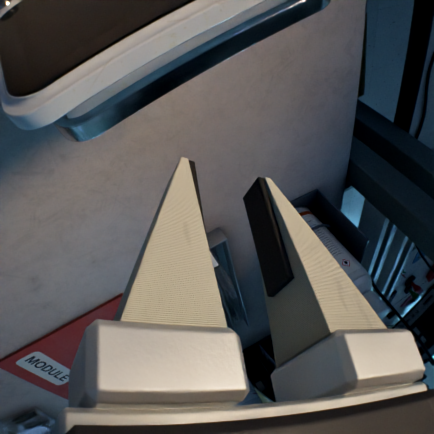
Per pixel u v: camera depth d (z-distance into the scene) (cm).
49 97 15.0
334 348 6.7
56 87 15.1
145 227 45.9
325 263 8.6
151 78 18.2
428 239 47.7
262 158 47.5
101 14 16.7
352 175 58.5
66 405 67.2
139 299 5.9
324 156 53.3
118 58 15.2
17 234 37.5
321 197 57.0
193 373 5.1
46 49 16.5
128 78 20.4
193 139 40.5
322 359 6.9
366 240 50.3
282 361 8.2
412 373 6.9
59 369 56.9
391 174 54.0
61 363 56.0
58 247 41.3
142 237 46.8
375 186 54.2
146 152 38.8
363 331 7.1
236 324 76.1
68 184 36.7
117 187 40.0
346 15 38.3
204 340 5.5
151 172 40.8
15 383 54.7
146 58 15.9
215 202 48.9
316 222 55.6
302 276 8.1
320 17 37.1
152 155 39.4
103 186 39.0
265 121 43.6
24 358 50.8
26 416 61.7
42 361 53.3
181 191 8.3
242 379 5.3
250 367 96.8
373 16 142.2
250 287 68.3
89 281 47.4
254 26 18.6
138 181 40.8
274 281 8.7
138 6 16.2
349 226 53.0
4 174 32.5
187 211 7.9
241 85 38.7
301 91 43.0
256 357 91.1
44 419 67.4
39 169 34.0
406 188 51.7
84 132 18.5
